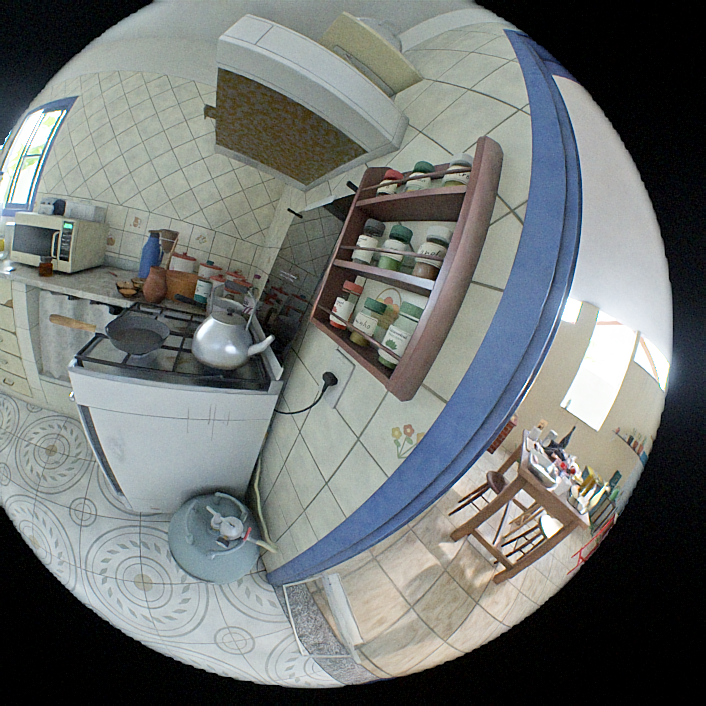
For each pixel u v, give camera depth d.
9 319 0.301
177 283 0.808
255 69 0.200
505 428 1.788
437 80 0.236
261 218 1.295
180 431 0.449
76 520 0.250
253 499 0.720
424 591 0.427
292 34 0.145
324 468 0.384
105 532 0.312
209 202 1.097
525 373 0.144
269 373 0.550
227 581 0.312
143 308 0.665
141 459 0.419
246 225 1.271
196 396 0.435
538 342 0.137
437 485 0.191
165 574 0.311
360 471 0.303
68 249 0.512
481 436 0.168
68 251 0.516
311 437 0.449
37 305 0.450
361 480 0.295
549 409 1.637
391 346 0.251
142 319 0.479
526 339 0.144
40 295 0.424
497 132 0.158
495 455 1.826
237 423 0.527
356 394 0.358
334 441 0.379
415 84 0.298
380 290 0.355
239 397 0.494
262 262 1.266
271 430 0.660
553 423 1.522
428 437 0.216
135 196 0.853
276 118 0.362
